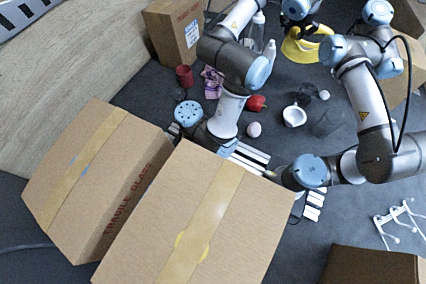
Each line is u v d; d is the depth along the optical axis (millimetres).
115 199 318
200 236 276
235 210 295
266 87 863
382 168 195
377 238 501
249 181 318
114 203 319
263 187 311
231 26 349
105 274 244
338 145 691
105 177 333
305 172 401
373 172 209
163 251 266
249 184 316
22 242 269
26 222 346
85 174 337
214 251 264
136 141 371
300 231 547
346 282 349
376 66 278
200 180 324
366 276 300
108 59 766
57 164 350
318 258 499
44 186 324
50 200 308
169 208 301
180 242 272
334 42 258
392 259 262
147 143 367
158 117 805
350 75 257
